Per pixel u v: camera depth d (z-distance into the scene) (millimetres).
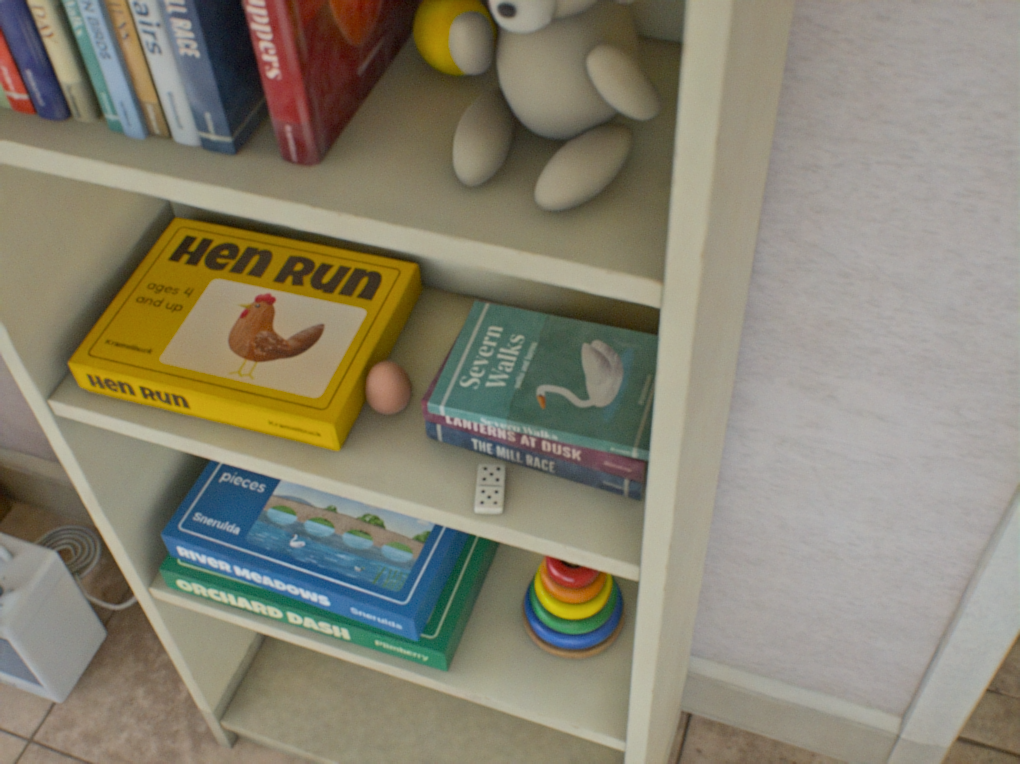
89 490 1198
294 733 1607
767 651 1516
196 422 1063
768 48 719
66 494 1907
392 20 840
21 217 1000
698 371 780
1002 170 879
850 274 1005
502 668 1259
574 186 719
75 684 1774
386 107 822
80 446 1161
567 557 966
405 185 766
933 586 1288
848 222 965
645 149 776
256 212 780
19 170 984
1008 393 1041
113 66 770
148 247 1190
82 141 817
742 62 618
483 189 759
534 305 1126
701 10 548
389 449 1030
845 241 981
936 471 1150
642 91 696
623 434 938
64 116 832
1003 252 933
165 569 1308
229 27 752
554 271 720
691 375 745
